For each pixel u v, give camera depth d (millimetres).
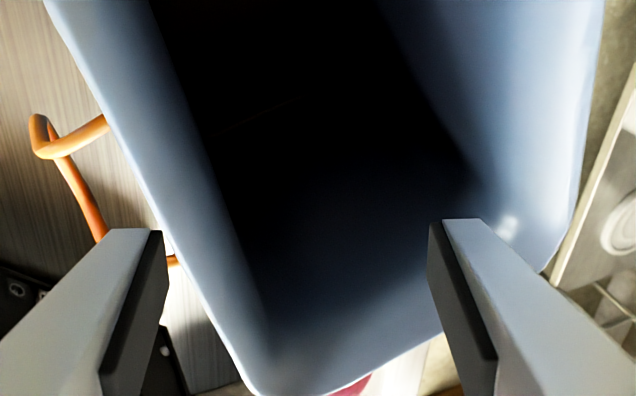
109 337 80
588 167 2077
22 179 289
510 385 73
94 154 297
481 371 77
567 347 69
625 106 1599
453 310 90
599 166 1713
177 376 346
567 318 75
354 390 379
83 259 92
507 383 74
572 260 1918
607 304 2668
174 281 365
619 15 1722
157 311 97
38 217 303
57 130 282
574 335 72
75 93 276
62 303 80
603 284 2614
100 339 76
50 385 64
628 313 2175
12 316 288
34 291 313
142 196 322
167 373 342
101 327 77
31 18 251
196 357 411
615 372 65
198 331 398
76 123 284
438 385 2493
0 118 268
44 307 79
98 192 310
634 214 1888
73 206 308
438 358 2370
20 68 260
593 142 2008
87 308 79
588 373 65
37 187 294
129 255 93
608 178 1742
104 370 75
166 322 381
